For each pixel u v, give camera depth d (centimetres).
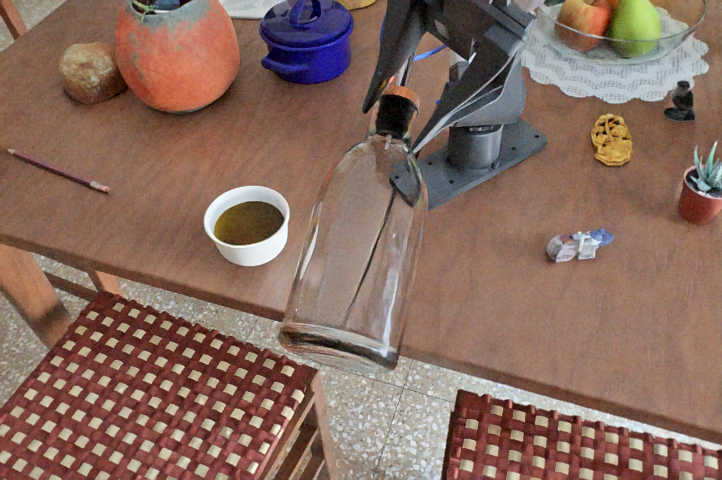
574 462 84.2
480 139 71.7
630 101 85.6
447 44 47.5
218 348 98.1
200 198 75.9
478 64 40.1
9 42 248.0
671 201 73.0
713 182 66.8
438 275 66.9
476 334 61.9
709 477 82.5
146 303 161.1
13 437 89.5
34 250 73.2
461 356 60.4
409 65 50.4
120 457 86.9
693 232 69.7
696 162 67.5
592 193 74.3
